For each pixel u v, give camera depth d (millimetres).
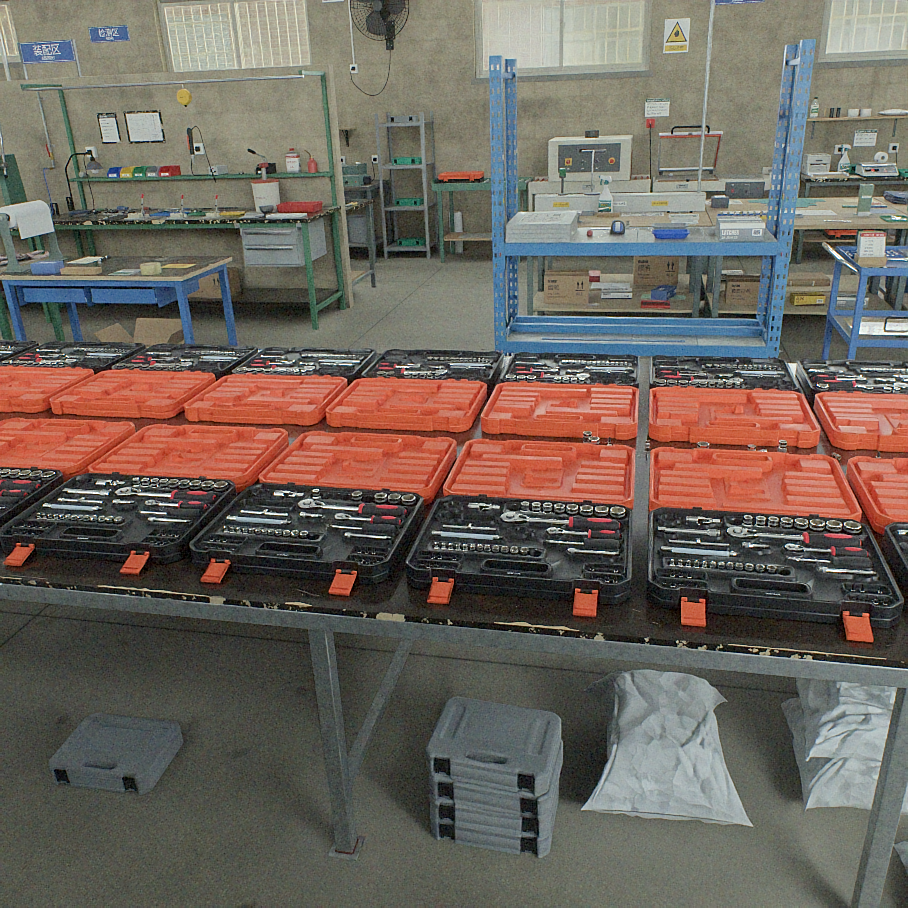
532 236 4100
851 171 8153
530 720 2001
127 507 1951
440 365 2893
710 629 1483
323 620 1608
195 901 1874
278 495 1969
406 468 2080
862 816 2018
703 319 4420
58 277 4677
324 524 1839
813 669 1424
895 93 8067
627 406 2415
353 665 2634
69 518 1895
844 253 4075
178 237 7229
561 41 8593
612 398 2492
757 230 3883
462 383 2681
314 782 2187
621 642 1485
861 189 5524
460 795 1920
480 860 1945
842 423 2266
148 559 1778
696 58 8306
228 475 2085
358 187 8770
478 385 2639
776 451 2188
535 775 1842
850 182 7773
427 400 2598
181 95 6249
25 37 9659
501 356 2923
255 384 2752
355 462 2166
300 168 6691
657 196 6090
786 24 8032
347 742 2319
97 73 9648
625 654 1492
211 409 2543
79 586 1707
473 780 1900
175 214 6452
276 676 2598
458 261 8980
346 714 2425
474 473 2037
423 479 2018
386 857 1962
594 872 1903
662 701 2130
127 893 1899
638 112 8610
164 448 2264
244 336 6422
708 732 2027
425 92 8972
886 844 1634
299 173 6623
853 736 1905
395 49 8864
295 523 1849
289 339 6290
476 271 8433
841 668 1411
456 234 9128
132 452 2237
